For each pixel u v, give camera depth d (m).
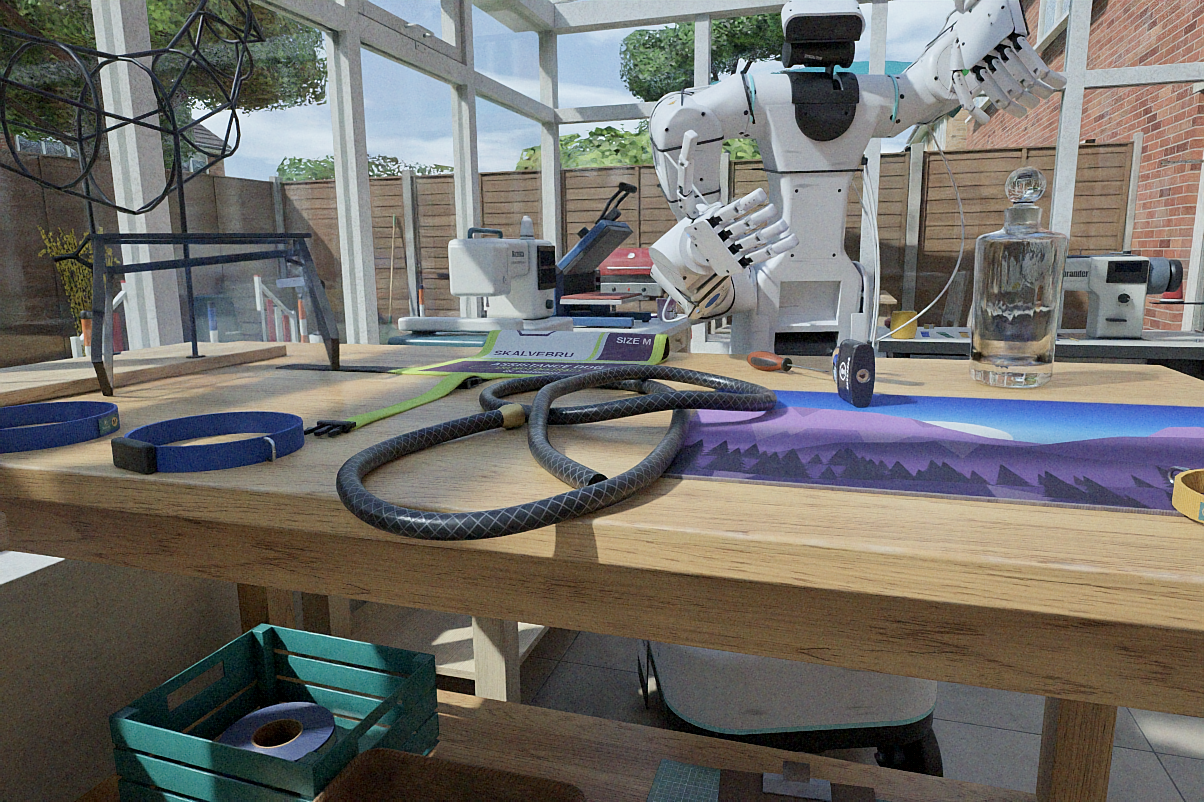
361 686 1.330
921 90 1.264
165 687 1.195
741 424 0.705
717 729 1.343
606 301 2.693
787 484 0.523
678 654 1.374
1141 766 1.590
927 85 1.260
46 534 0.703
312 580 0.620
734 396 0.701
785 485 0.523
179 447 0.575
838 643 0.499
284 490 0.533
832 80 1.280
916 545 0.417
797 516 0.465
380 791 1.085
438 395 0.871
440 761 1.058
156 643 1.407
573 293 3.042
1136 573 0.381
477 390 0.916
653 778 1.201
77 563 1.220
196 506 0.557
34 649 1.190
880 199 6.916
